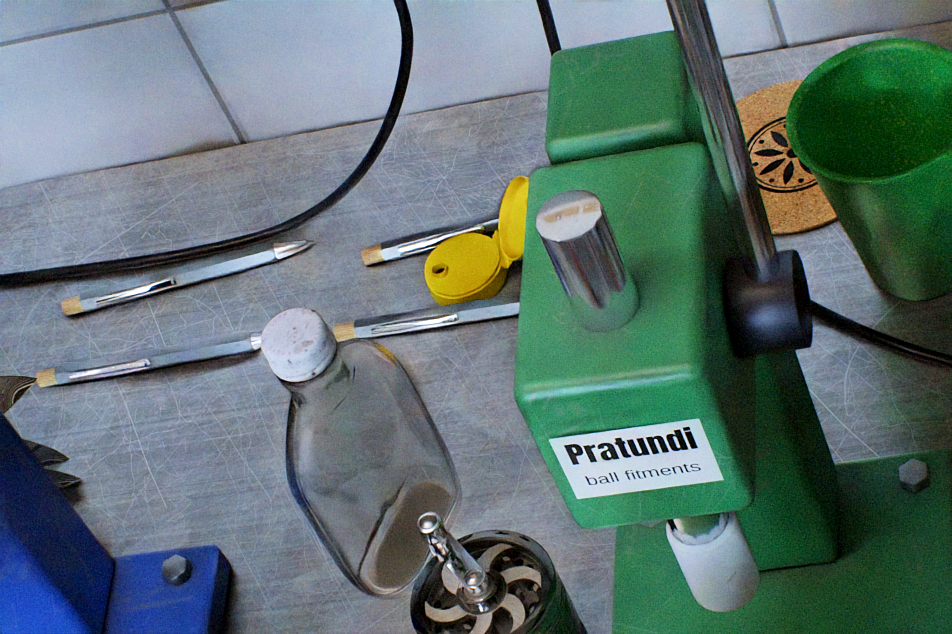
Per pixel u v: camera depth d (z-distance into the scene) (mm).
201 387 1236
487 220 1232
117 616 1133
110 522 1198
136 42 1290
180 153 1355
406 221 1264
